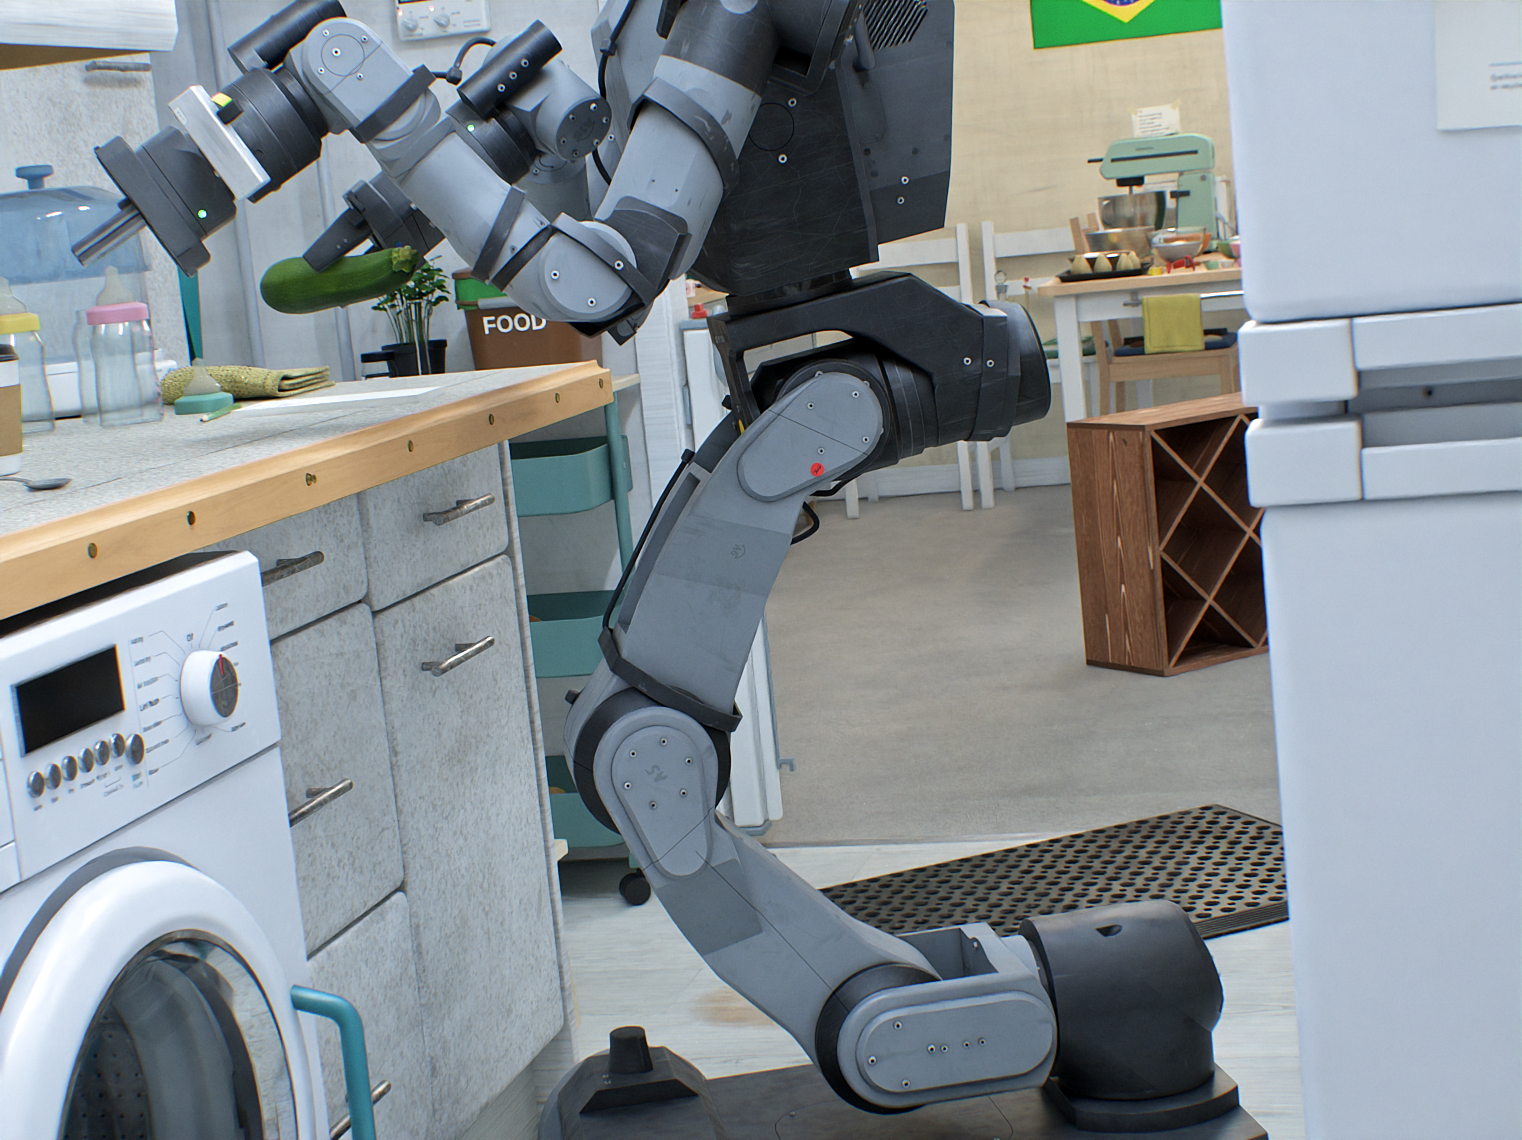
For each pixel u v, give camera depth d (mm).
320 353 4306
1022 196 8471
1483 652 1121
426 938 2612
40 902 1657
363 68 2072
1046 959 2459
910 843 4236
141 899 1715
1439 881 1142
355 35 2073
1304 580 1135
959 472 8663
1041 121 8416
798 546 7782
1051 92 8393
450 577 2764
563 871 4284
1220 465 5642
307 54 2066
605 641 2426
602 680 2389
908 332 2345
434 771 2659
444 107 4185
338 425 2335
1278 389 1120
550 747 4324
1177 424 5312
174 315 3727
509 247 2104
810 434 2318
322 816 2392
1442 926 1145
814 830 4386
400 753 2577
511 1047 2823
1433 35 1084
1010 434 8610
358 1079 1926
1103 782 4514
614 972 3698
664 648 2361
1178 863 3903
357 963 2447
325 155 4183
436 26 4138
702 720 2346
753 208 2266
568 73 2314
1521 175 1085
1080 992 2444
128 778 1770
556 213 2408
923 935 2572
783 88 2239
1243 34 1103
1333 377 1114
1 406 2137
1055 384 8547
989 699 5303
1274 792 4328
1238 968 3435
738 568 2352
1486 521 1112
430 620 2673
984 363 2358
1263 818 4171
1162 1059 2462
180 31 4272
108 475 2059
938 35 2282
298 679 2361
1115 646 5457
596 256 2073
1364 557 1127
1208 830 4060
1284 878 3760
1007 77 8419
